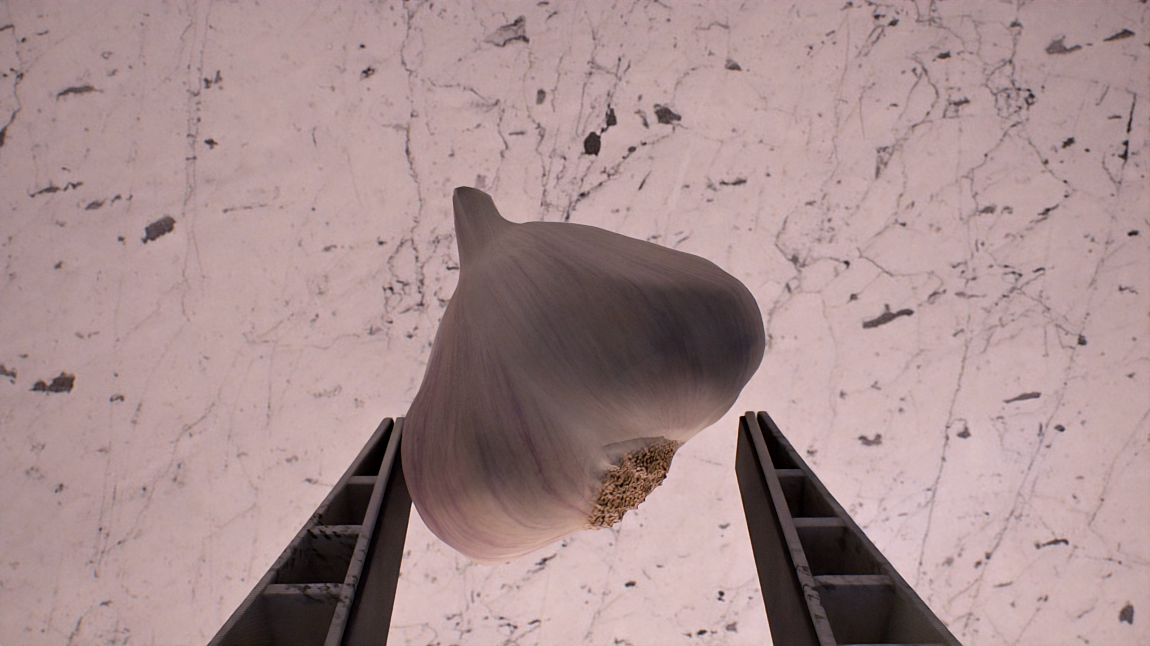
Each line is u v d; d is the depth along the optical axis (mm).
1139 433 317
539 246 154
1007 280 320
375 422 318
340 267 321
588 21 325
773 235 321
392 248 321
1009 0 325
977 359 319
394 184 322
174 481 317
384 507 151
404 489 167
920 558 315
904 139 323
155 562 316
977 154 322
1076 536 316
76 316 320
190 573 316
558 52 324
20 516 317
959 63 324
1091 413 318
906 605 130
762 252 321
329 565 147
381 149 323
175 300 320
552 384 145
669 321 143
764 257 321
